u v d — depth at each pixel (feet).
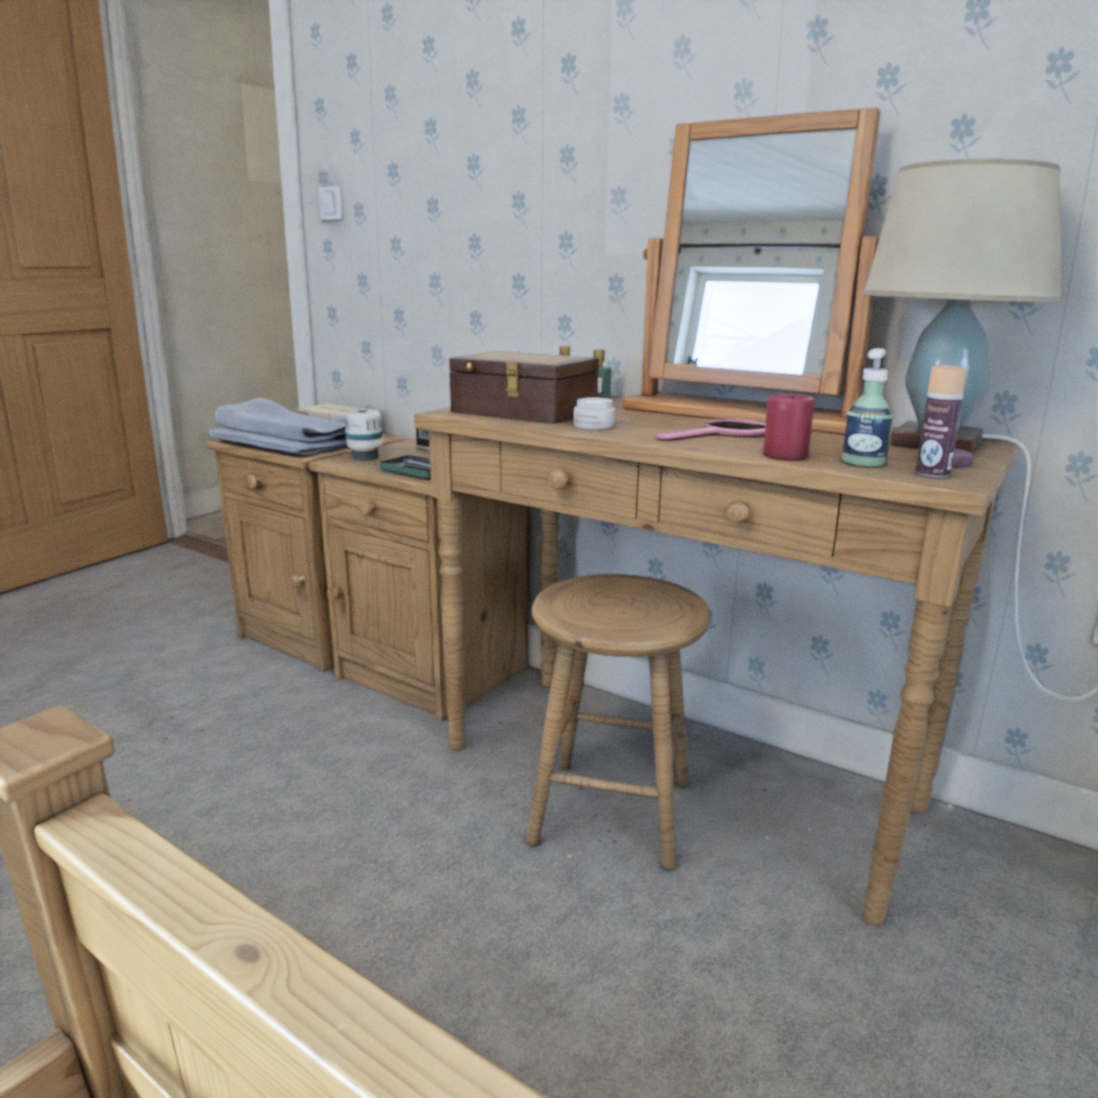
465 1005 3.780
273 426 6.485
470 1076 1.348
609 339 5.868
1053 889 4.501
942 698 4.888
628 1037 3.622
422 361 6.958
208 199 10.546
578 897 4.470
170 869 1.816
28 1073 2.127
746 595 5.784
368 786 5.427
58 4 7.919
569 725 5.432
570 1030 3.656
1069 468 4.417
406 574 6.049
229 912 1.696
